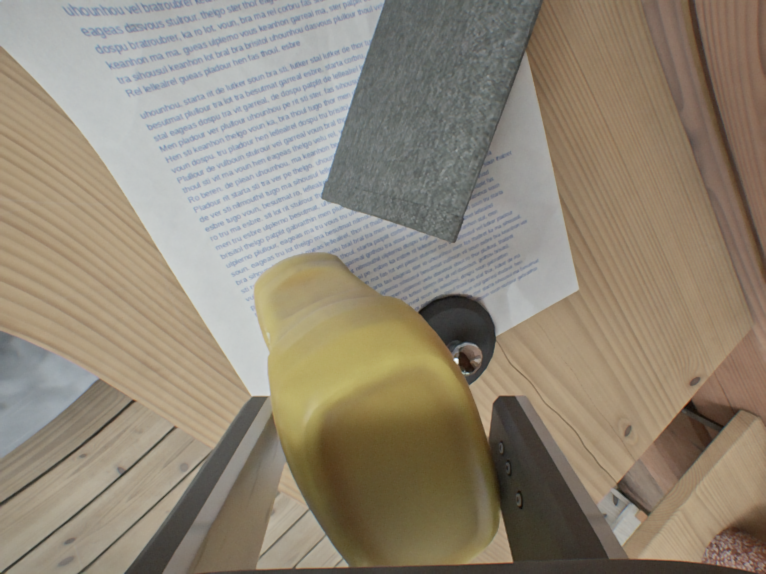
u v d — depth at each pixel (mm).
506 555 334
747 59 244
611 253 297
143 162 177
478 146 139
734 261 364
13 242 169
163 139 178
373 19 199
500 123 238
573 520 71
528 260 270
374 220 223
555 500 75
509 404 109
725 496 534
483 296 263
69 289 179
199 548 63
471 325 255
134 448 1055
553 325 292
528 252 268
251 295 208
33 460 985
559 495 77
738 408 546
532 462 87
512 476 94
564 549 67
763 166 279
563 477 82
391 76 176
